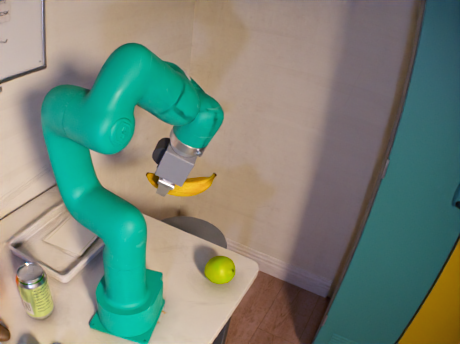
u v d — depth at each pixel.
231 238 2.040
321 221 1.715
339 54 1.355
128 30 1.274
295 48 1.437
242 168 1.818
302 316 1.759
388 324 1.223
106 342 0.741
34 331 0.738
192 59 1.699
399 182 1.010
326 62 1.397
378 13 1.200
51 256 0.931
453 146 0.878
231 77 1.642
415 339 1.183
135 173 1.639
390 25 1.197
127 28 1.266
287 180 1.720
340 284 1.287
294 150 1.639
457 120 0.844
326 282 1.832
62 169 0.643
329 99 1.458
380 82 1.315
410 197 1.008
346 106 1.432
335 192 1.618
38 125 1.083
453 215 0.950
